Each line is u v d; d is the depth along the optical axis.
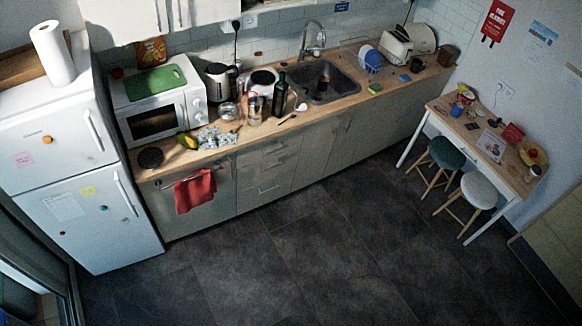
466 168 2.348
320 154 2.073
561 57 1.329
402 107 2.196
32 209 1.206
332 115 1.767
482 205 1.731
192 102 1.508
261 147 1.706
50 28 0.903
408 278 1.835
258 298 1.813
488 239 1.964
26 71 1.054
